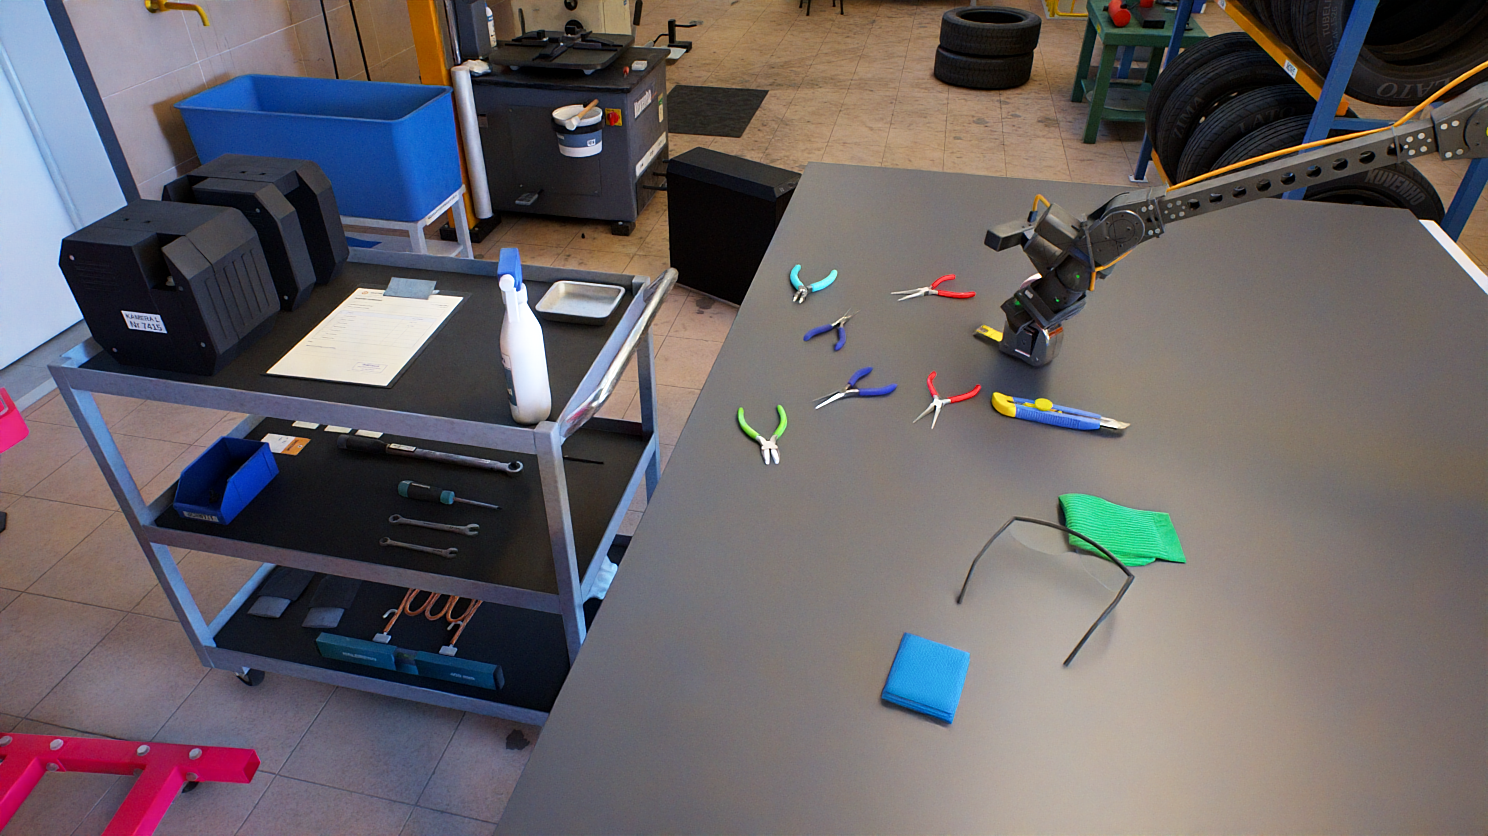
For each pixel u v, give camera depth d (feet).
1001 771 2.828
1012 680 3.107
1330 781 2.788
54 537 7.854
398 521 5.510
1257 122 10.204
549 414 4.518
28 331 10.276
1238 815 2.702
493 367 4.877
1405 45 8.476
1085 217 4.184
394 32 15.001
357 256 5.920
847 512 3.814
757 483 3.973
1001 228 4.477
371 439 6.064
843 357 4.810
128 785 5.928
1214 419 4.327
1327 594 3.413
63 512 8.118
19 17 9.258
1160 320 5.098
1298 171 3.659
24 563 7.599
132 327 4.742
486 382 4.758
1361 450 4.122
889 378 4.642
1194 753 2.872
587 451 6.091
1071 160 15.048
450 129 10.834
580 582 5.114
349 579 6.581
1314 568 3.524
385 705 6.413
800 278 5.554
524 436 4.276
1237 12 10.780
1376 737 2.912
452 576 5.161
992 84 18.180
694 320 10.817
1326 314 5.136
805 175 6.945
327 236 5.476
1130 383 4.584
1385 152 3.495
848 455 4.128
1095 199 6.516
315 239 5.510
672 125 16.657
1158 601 3.393
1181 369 4.685
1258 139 9.527
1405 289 5.369
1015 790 2.775
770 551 3.629
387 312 5.353
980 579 3.493
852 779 2.811
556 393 4.669
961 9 18.820
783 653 3.212
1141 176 14.236
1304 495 3.874
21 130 9.906
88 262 4.542
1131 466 4.044
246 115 10.113
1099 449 4.146
